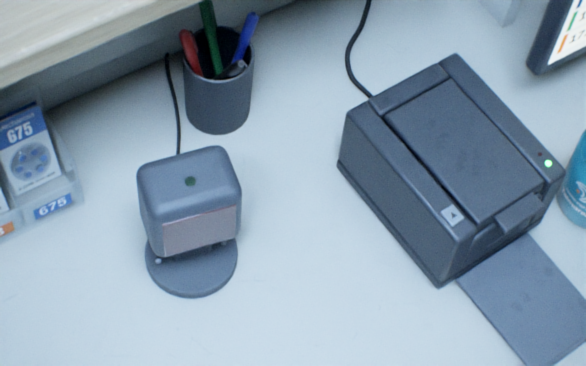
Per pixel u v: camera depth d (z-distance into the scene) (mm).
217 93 1056
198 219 923
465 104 1032
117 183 1085
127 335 1002
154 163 926
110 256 1043
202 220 927
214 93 1056
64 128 1115
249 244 1060
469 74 1054
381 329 1023
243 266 1048
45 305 1012
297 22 1207
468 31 1218
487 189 984
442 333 1025
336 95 1159
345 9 1222
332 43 1195
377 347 1013
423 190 982
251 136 1125
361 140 1022
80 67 1080
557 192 1103
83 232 1054
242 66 1011
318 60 1182
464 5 1238
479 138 1013
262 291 1035
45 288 1021
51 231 1053
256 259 1052
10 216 1018
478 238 987
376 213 1074
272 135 1127
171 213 906
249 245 1060
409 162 996
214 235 958
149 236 951
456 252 976
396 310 1034
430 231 991
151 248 1037
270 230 1070
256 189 1093
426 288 1048
